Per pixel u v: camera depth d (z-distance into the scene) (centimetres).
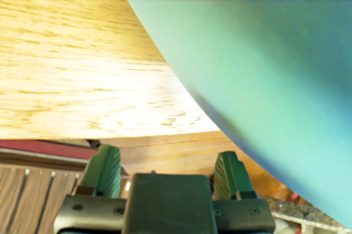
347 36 5.6
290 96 9.0
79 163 71.3
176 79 30.8
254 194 14.8
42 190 62.9
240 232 11.7
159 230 8.3
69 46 21.7
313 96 8.0
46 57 20.3
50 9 19.9
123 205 11.2
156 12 13.6
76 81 22.6
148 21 17.3
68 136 22.5
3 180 55.2
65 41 21.3
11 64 18.2
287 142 12.1
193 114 33.5
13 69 18.3
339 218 15.6
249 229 11.8
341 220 15.6
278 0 6.3
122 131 26.8
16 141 62.8
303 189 16.2
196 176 11.4
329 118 8.2
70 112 22.5
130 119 27.3
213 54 11.3
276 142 13.2
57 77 21.2
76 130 23.1
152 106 29.0
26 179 60.6
